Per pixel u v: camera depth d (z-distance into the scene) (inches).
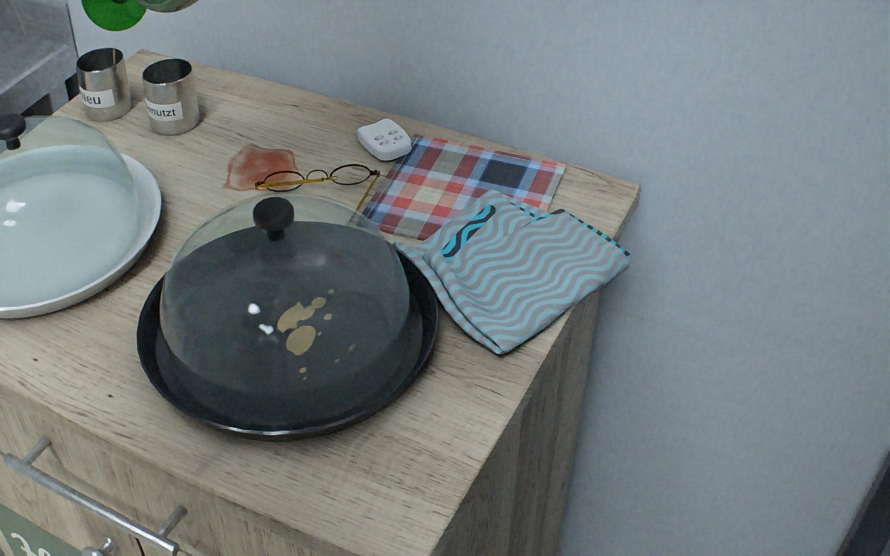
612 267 35.69
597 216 38.26
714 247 42.61
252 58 47.91
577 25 39.11
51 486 33.58
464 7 40.93
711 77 37.82
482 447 30.01
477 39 41.63
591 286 34.76
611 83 40.05
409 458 29.67
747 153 39.11
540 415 39.18
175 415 30.71
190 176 39.93
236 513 29.03
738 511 52.01
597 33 38.93
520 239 36.42
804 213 39.52
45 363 32.20
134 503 35.06
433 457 29.71
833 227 39.25
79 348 32.75
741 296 43.51
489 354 32.86
